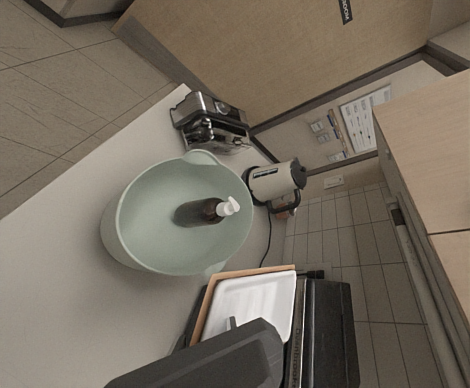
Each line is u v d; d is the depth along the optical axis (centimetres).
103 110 87.5
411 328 40.3
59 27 80.7
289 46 112.0
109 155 28.9
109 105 90.2
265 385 8.6
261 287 21.2
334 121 178.5
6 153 60.7
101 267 25.0
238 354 10.5
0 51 64.8
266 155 222.8
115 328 24.8
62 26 80.5
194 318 32.3
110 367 23.5
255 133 184.8
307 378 20.6
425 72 141.0
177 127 39.5
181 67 118.5
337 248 59.6
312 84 136.3
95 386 22.1
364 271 51.7
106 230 20.9
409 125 40.7
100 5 84.5
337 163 85.0
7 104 63.3
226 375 9.1
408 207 35.0
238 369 9.5
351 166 81.1
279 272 21.2
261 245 57.7
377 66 127.4
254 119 163.3
